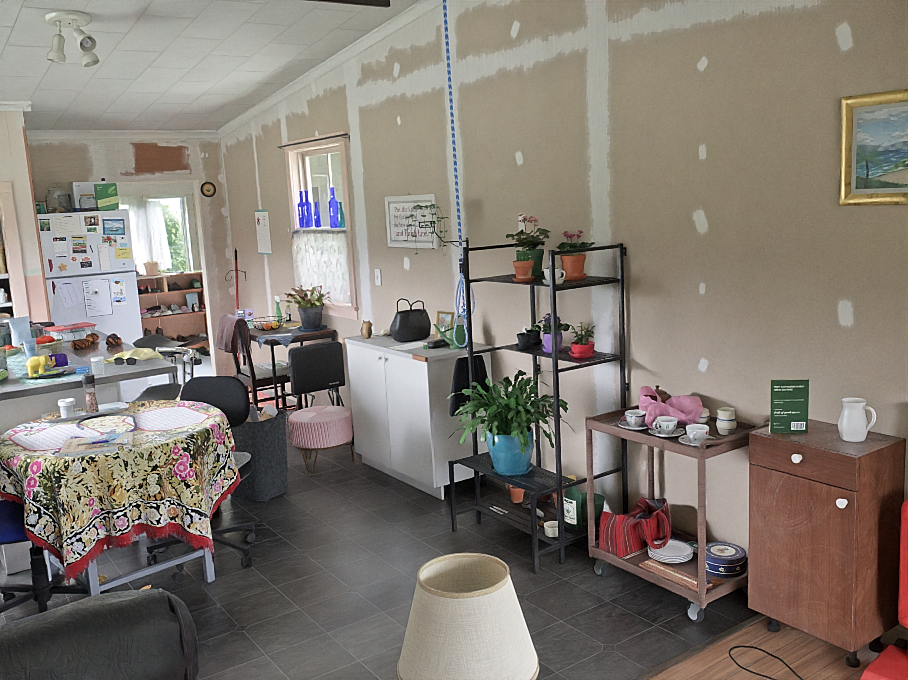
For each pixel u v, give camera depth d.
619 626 3.366
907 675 2.811
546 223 4.397
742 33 3.300
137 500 3.479
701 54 3.469
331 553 4.207
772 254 3.325
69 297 6.828
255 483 4.950
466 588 1.705
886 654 2.928
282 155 6.971
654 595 3.604
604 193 4.026
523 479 4.005
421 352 4.808
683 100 3.575
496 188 4.700
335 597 3.740
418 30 5.113
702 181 3.551
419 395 4.800
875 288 3.002
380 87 5.562
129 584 3.981
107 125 7.260
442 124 5.042
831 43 3.012
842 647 2.944
